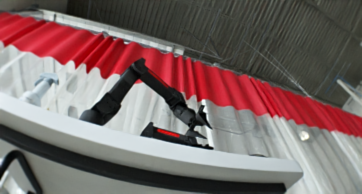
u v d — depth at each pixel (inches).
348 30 217.71
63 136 13.15
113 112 18.80
